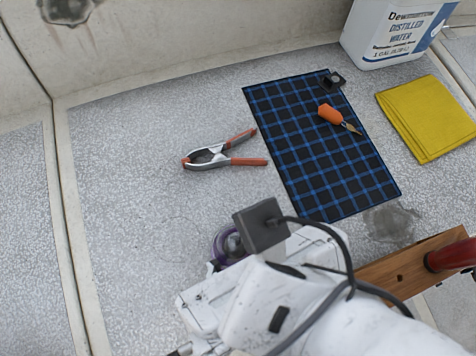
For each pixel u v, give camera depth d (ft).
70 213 1.552
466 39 2.327
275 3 1.849
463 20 2.442
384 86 2.024
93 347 1.328
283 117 1.855
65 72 1.703
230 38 1.960
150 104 1.833
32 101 1.740
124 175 1.649
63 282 1.417
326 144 1.804
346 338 0.579
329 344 0.593
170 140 1.749
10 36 1.390
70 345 1.309
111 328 1.360
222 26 1.863
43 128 1.725
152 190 1.628
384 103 1.942
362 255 1.576
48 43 1.512
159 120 1.794
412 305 3.875
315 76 1.998
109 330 1.356
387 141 1.854
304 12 1.980
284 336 0.665
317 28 2.136
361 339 0.558
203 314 0.846
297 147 1.781
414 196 1.726
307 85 1.964
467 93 2.106
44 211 1.535
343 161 1.769
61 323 1.341
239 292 0.652
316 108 1.899
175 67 1.961
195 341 0.814
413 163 1.809
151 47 1.803
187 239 1.543
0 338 1.280
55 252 1.462
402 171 1.782
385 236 1.623
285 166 1.731
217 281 0.982
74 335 1.332
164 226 1.560
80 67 1.719
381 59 1.973
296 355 0.649
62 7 1.386
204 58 2.006
